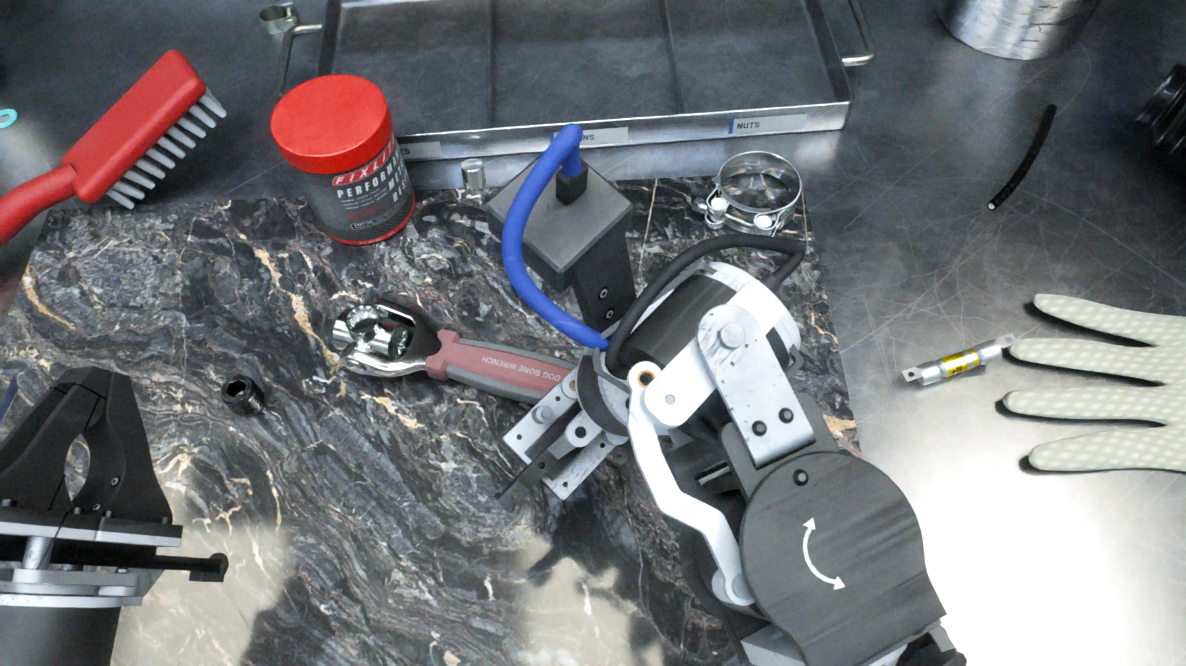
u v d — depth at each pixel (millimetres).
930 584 279
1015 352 534
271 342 559
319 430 523
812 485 282
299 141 523
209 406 534
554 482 434
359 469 509
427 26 724
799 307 562
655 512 490
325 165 523
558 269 309
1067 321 546
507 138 628
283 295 579
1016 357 534
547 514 491
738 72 683
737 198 613
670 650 449
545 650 451
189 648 456
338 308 572
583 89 677
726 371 288
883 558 279
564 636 454
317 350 554
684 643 451
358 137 524
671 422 288
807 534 277
